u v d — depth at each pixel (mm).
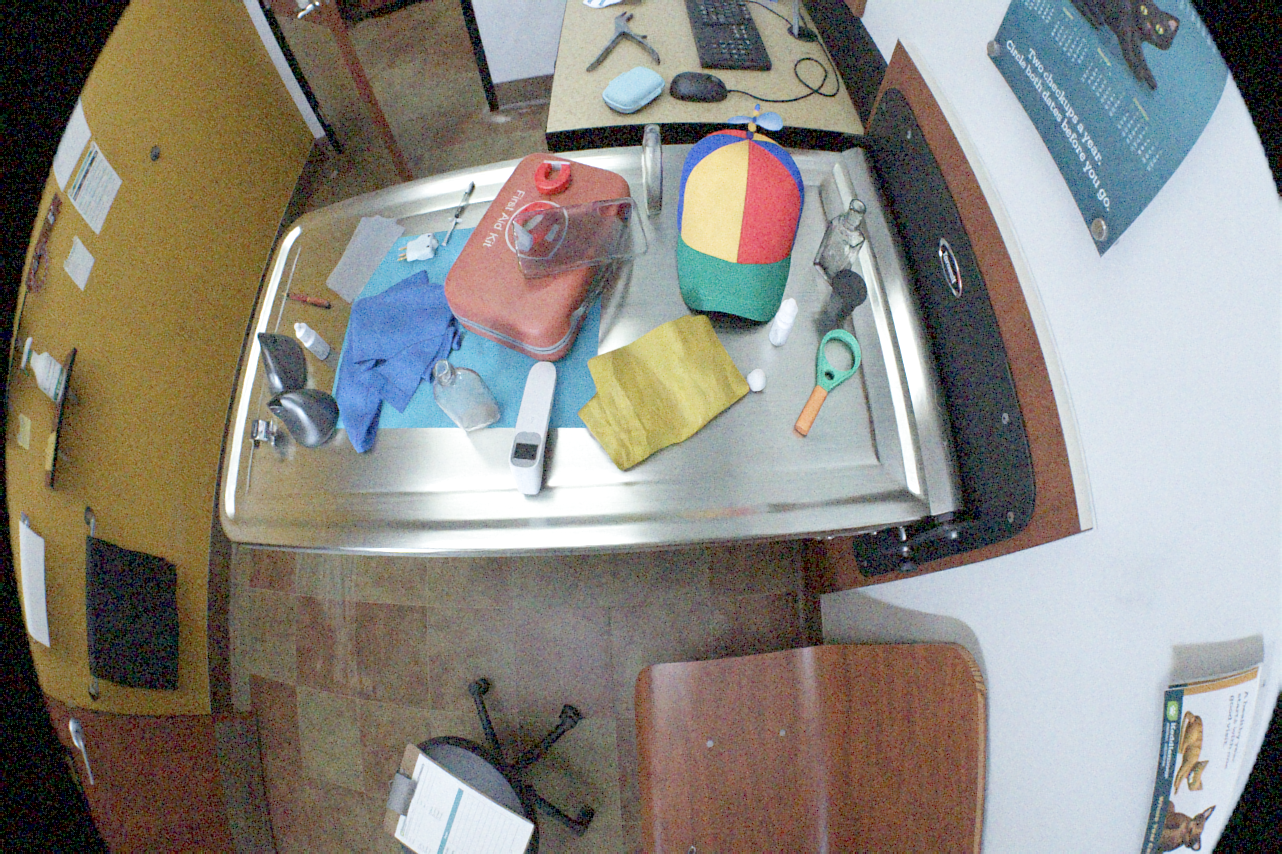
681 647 1356
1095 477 348
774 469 577
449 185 698
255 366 614
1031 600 447
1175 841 108
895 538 766
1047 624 412
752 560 1428
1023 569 467
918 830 572
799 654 944
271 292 651
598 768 1251
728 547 1438
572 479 570
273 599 1348
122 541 773
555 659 1341
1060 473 378
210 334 1274
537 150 1897
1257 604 107
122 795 371
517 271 556
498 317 542
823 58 833
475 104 2018
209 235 1193
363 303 609
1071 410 378
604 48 801
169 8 473
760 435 586
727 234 575
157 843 438
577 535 540
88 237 510
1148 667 243
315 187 1900
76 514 546
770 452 580
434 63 2169
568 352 615
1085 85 249
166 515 1019
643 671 942
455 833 765
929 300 618
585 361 612
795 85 795
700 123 751
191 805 701
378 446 579
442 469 571
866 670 791
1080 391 367
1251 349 127
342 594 1370
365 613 1357
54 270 343
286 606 1345
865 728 770
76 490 555
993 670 509
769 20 874
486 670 1325
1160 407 253
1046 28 269
